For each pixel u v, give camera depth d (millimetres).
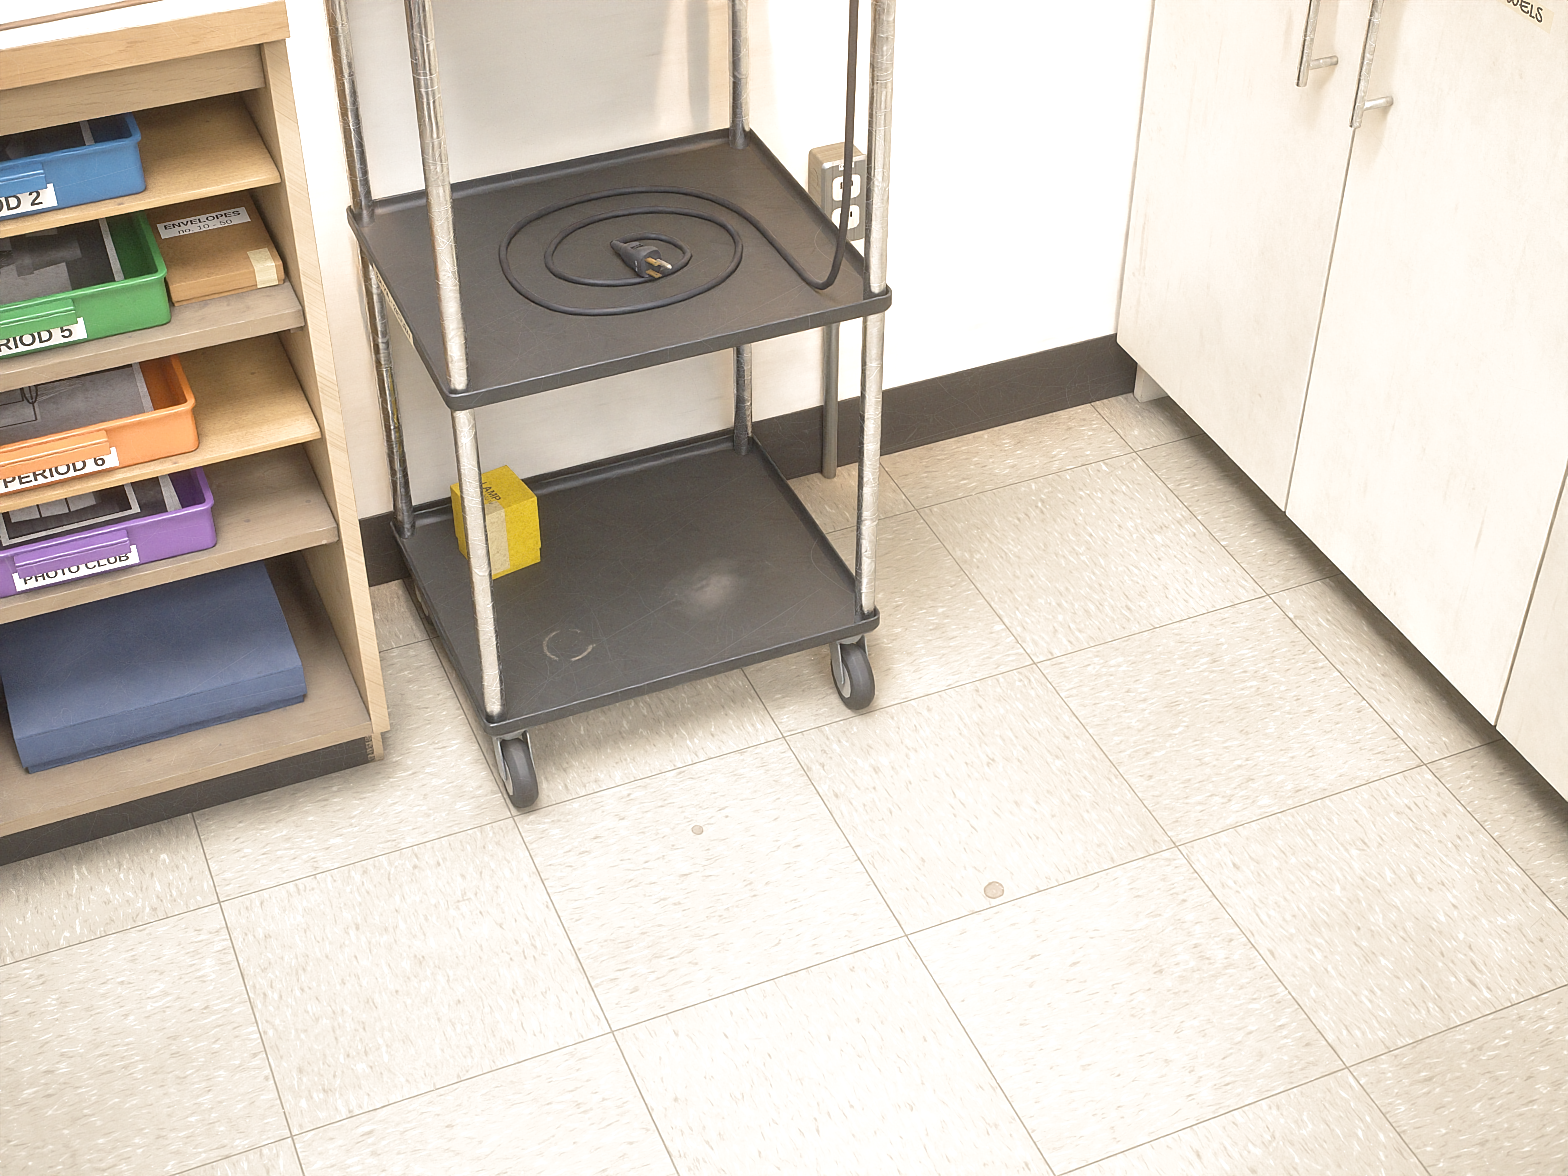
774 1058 2047
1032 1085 2022
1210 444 2790
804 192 2244
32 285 1941
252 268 1938
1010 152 2570
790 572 2427
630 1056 2049
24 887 2212
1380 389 2287
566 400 2530
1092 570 2597
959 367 2738
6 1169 1952
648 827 2275
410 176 2281
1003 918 2179
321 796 2310
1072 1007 2092
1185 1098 2010
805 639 2322
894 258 2596
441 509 2498
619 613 2374
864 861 2238
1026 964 2133
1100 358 2818
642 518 2502
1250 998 2100
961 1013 2087
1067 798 2307
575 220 2228
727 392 2616
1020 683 2445
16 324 1831
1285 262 2393
